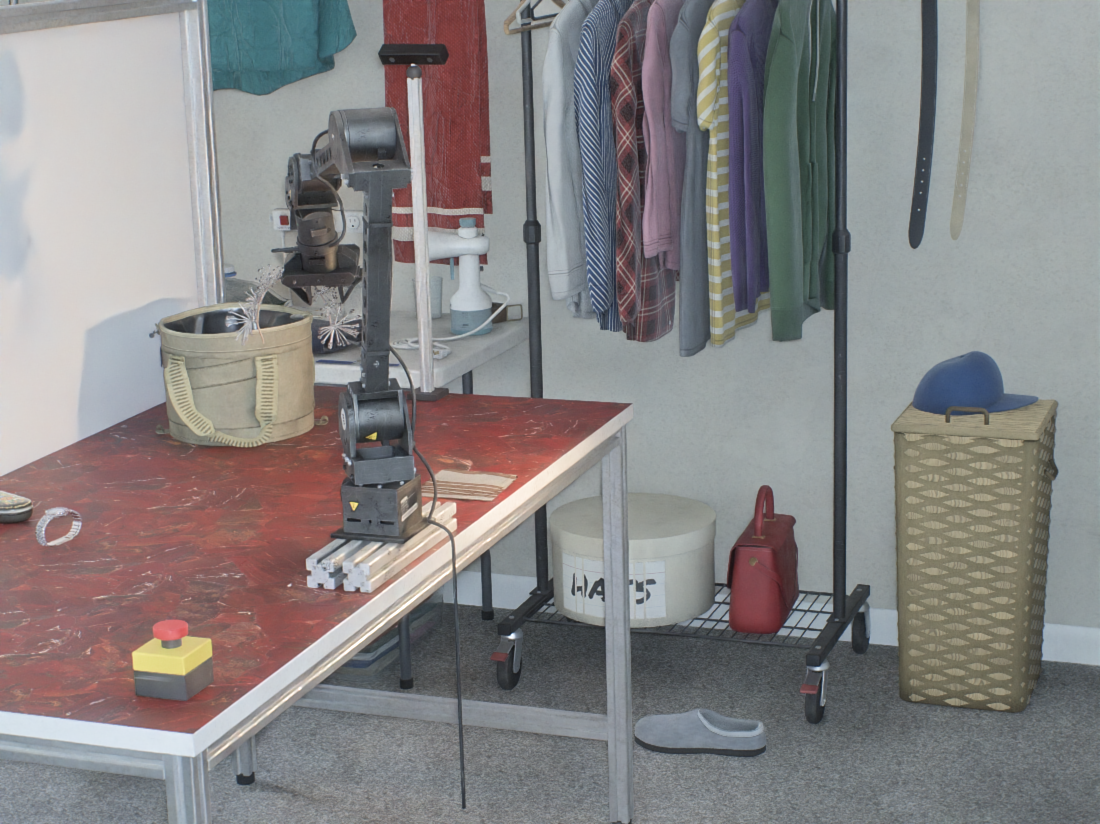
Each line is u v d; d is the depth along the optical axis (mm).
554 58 4359
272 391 3615
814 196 4456
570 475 3583
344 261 3310
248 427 3627
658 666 4862
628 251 4413
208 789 2446
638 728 4414
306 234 3267
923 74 4601
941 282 4728
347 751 4431
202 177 3997
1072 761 4274
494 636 5089
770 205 4269
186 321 3786
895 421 4476
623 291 4430
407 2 4835
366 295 2870
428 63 3783
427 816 4108
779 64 4197
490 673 4849
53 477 3467
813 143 4443
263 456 3560
